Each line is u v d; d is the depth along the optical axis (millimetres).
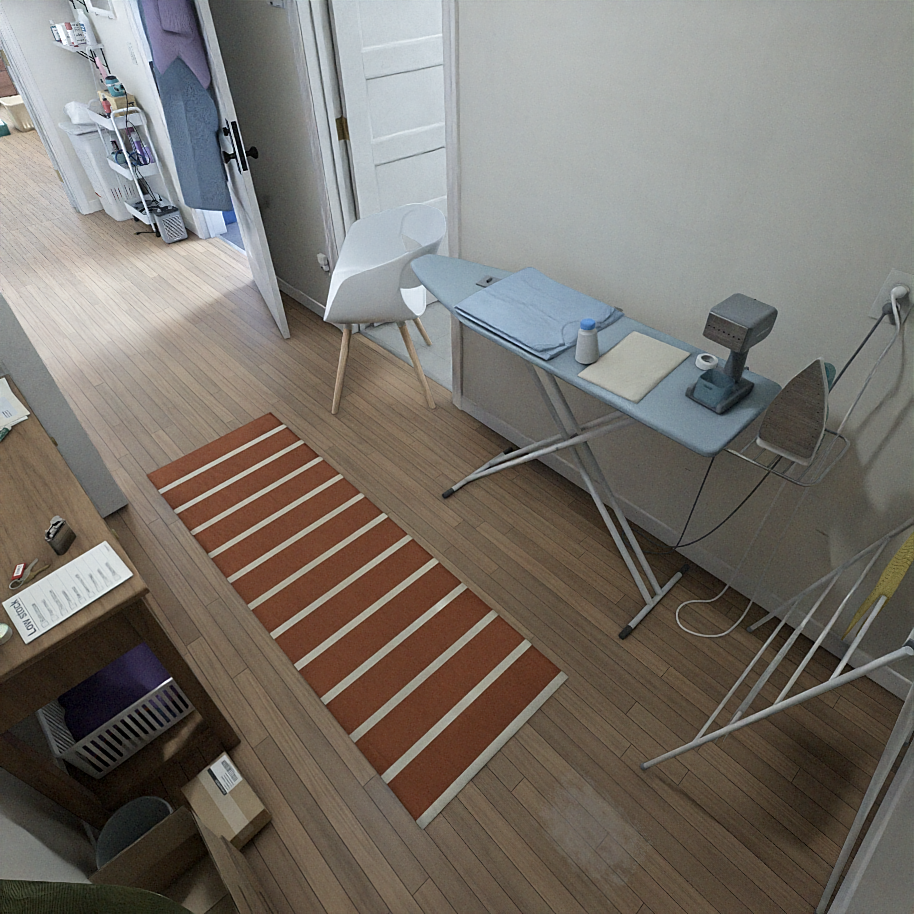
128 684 1602
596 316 1715
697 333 1681
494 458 2516
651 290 1724
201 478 2490
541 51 1613
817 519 1687
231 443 2645
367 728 1730
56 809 1395
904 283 1253
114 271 3906
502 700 1782
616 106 1533
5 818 1130
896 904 1139
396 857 1501
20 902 387
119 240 4260
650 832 1529
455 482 2448
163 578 2133
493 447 2596
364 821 1561
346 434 2679
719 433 1361
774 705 1120
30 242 4268
